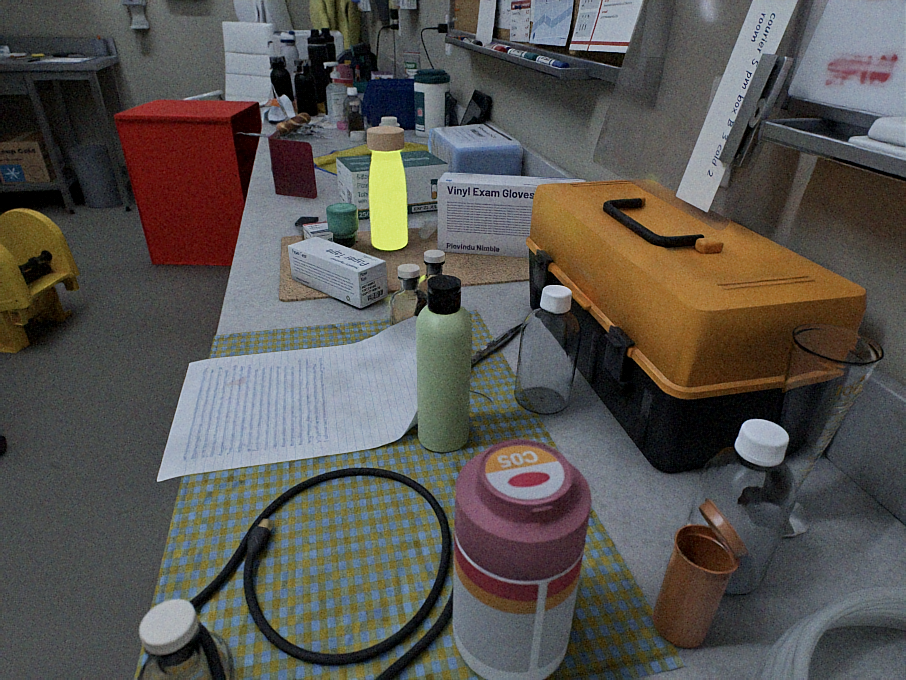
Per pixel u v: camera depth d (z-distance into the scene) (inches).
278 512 20.40
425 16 89.43
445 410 22.06
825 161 22.84
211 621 16.86
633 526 20.09
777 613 17.34
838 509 20.90
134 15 151.93
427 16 88.09
